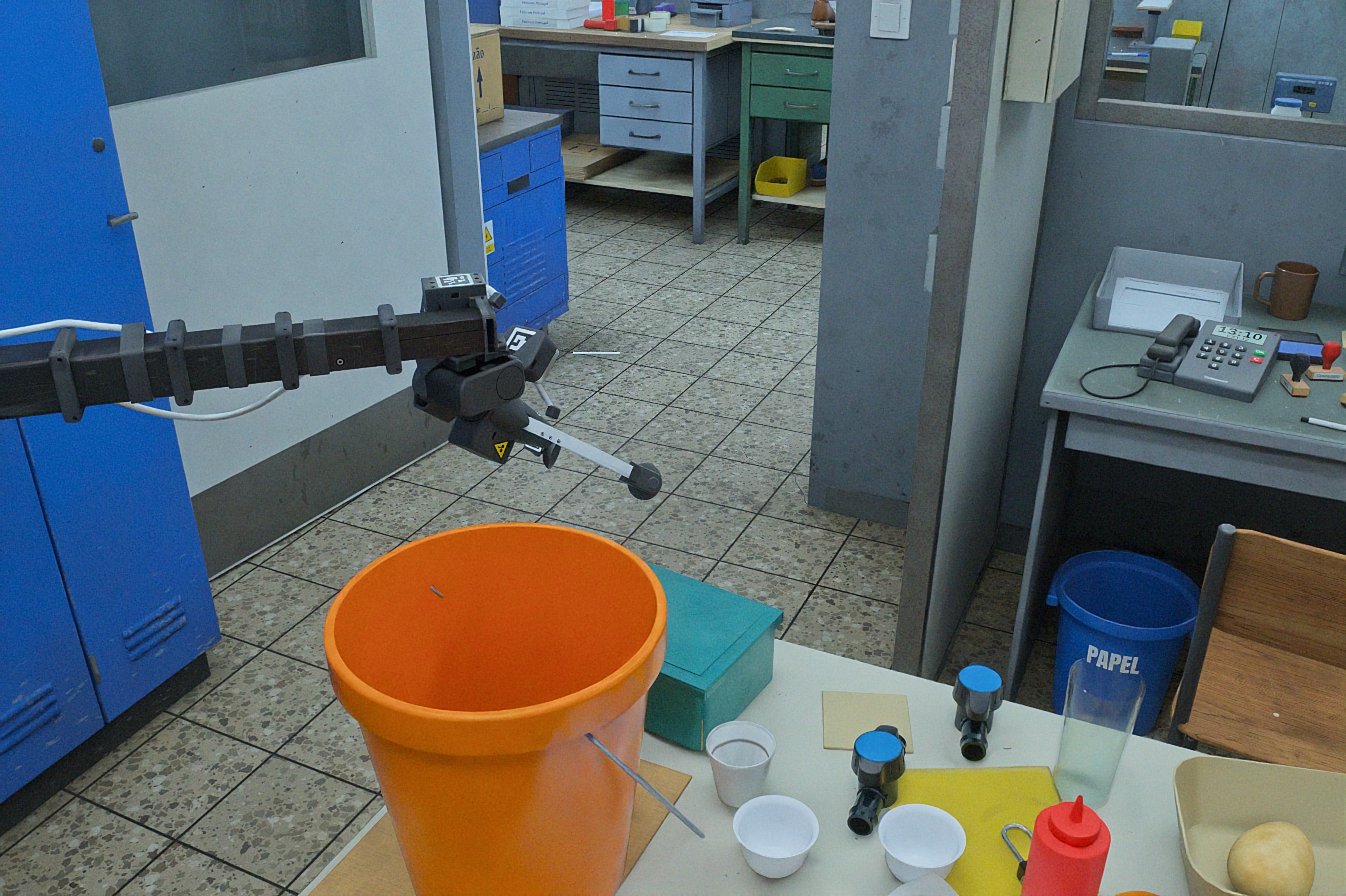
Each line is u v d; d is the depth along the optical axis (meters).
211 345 0.910
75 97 1.823
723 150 5.918
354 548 2.888
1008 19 1.754
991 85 1.731
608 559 0.989
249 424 2.724
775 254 5.010
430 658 1.020
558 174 3.822
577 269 4.814
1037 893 0.869
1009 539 2.874
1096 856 0.837
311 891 0.998
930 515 2.013
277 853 2.003
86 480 1.992
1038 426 2.732
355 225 2.862
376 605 0.958
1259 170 2.305
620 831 0.949
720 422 3.537
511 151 3.544
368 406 3.057
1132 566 2.332
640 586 0.957
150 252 2.384
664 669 1.141
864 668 1.287
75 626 2.030
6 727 1.934
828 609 2.670
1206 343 2.006
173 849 2.006
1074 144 2.434
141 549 2.134
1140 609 2.345
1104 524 2.765
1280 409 1.872
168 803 2.104
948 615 2.410
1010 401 2.639
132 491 2.089
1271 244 2.353
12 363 0.866
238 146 2.508
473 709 1.063
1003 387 2.487
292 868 1.974
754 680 1.219
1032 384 2.695
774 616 1.221
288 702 2.363
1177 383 1.949
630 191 5.920
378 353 0.956
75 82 1.817
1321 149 2.242
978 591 2.738
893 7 2.454
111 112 2.233
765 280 4.705
